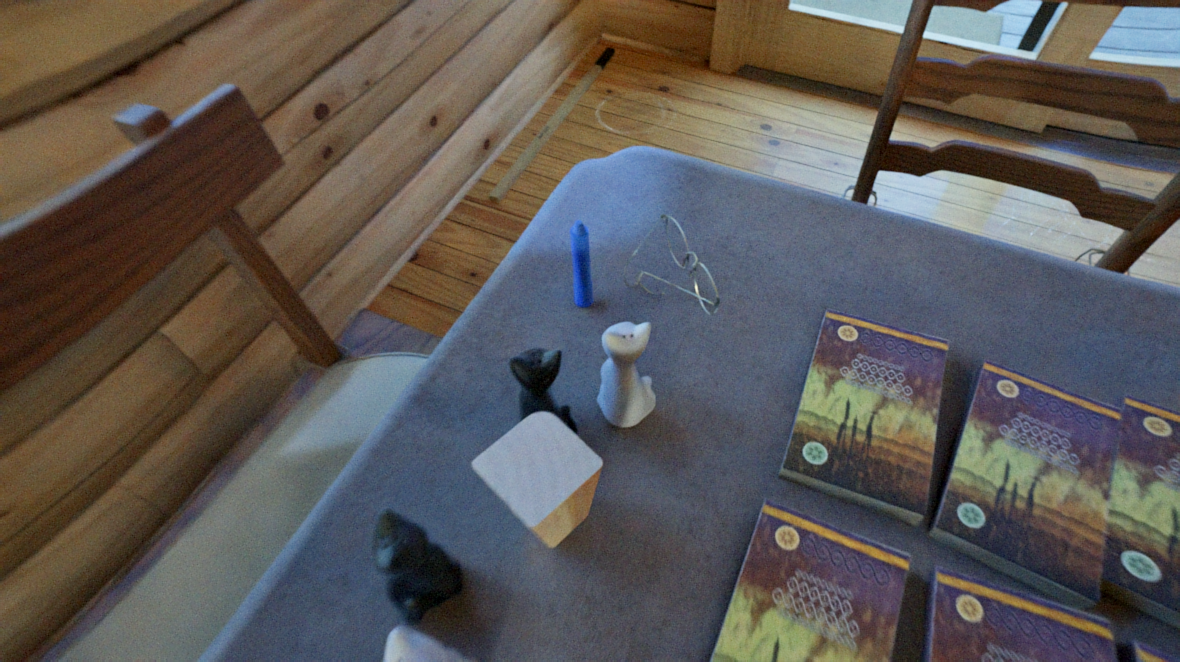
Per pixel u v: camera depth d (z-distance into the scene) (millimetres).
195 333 1185
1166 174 1899
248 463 843
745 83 2192
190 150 685
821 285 652
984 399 552
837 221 699
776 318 628
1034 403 549
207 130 696
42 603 1108
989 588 459
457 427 557
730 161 1953
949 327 620
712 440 550
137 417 1126
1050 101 918
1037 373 589
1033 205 1831
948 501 498
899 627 462
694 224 706
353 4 1267
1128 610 470
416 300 1636
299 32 1175
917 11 887
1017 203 1836
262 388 1375
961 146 992
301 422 874
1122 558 472
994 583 479
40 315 605
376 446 539
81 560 1133
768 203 717
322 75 1279
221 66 1063
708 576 483
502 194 1849
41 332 608
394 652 355
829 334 594
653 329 621
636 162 759
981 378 565
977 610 450
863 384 561
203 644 703
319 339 918
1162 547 477
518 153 1980
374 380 915
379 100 1423
